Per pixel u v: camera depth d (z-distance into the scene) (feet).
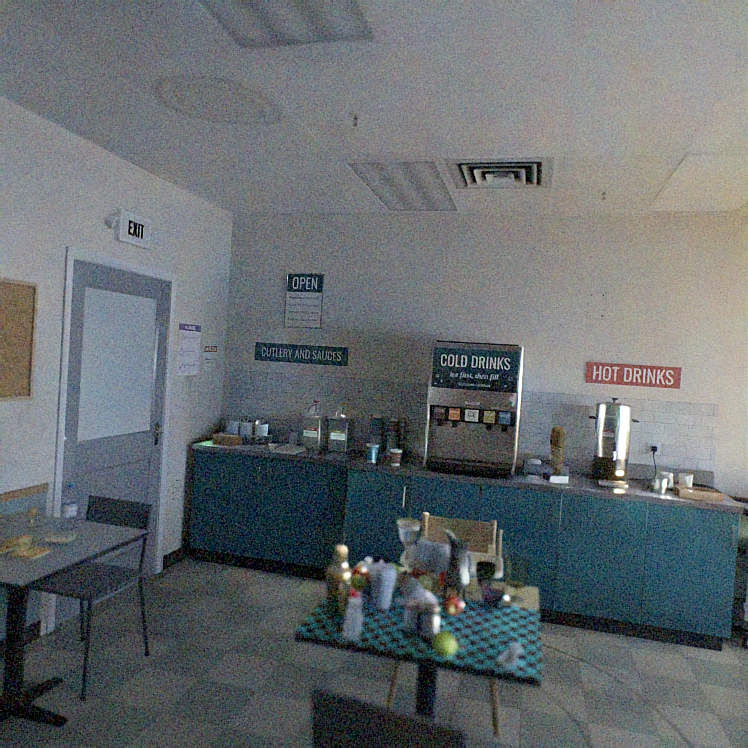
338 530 14.140
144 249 13.072
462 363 13.296
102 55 7.877
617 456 13.253
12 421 10.036
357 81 8.156
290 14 6.655
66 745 8.048
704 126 8.887
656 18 6.285
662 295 13.964
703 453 13.741
